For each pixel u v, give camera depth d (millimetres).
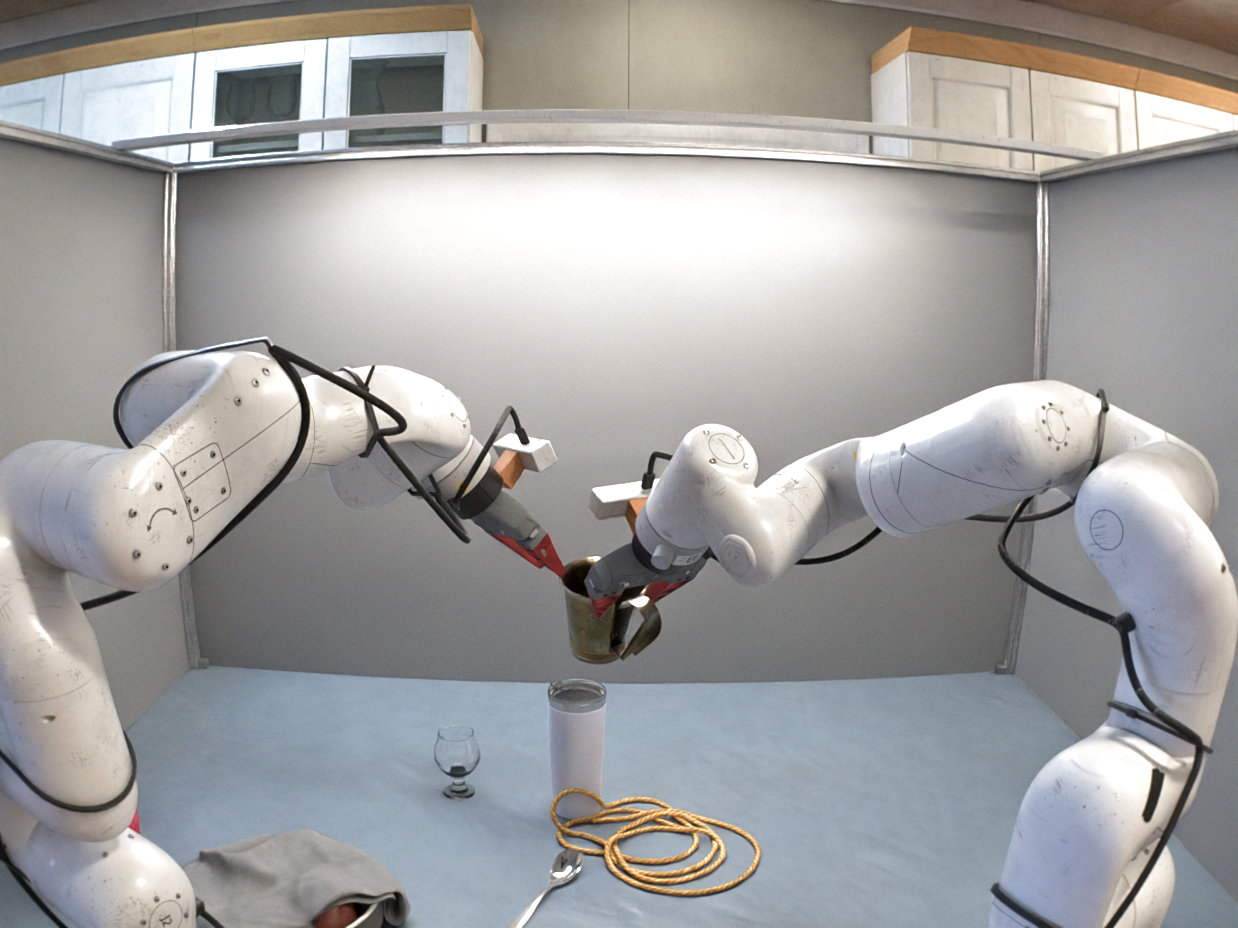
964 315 1681
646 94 2374
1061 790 519
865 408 1713
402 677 1808
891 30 2350
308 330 1692
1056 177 1543
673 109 2383
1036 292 1669
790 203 1649
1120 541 520
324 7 2304
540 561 1003
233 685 1722
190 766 1386
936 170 1619
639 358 1699
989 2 2288
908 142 2129
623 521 1751
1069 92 2088
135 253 1532
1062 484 672
